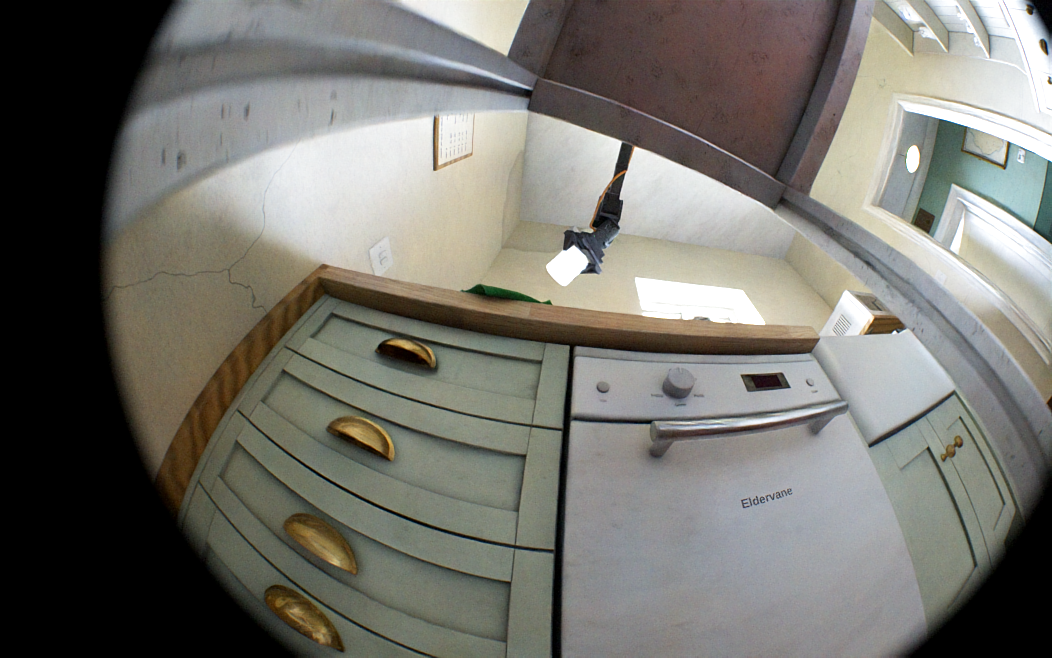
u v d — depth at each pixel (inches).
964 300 26.87
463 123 36.28
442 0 20.27
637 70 10.56
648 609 4.48
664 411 12.50
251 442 4.40
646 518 7.88
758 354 17.77
